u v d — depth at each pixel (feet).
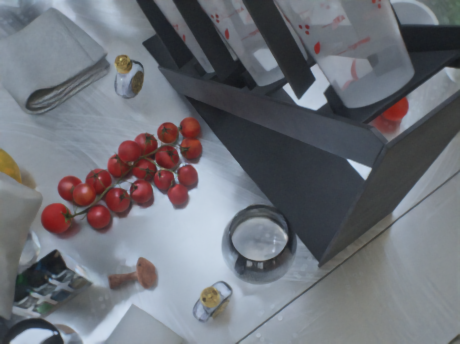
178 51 2.328
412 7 2.054
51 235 2.290
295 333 2.102
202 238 2.254
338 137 1.229
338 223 2.233
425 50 1.429
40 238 2.288
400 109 2.293
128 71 2.314
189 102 2.477
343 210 2.252
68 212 2.236
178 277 2.201
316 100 2.455
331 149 1.308
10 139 2.462
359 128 1.109
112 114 2.481
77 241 2.275
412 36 1.440
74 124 2.473
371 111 1.265
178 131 2.375
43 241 2.282
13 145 2.450
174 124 2.373
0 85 2.567
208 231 2.264
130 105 2.493
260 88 1.812
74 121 2.478
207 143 2.406
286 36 1.385
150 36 2.622
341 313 2.120
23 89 2.382
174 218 2.291
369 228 2.193
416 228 2.225
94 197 2.223
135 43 2.612
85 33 2.577
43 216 2.206
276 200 2.282
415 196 2.273
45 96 2.452
